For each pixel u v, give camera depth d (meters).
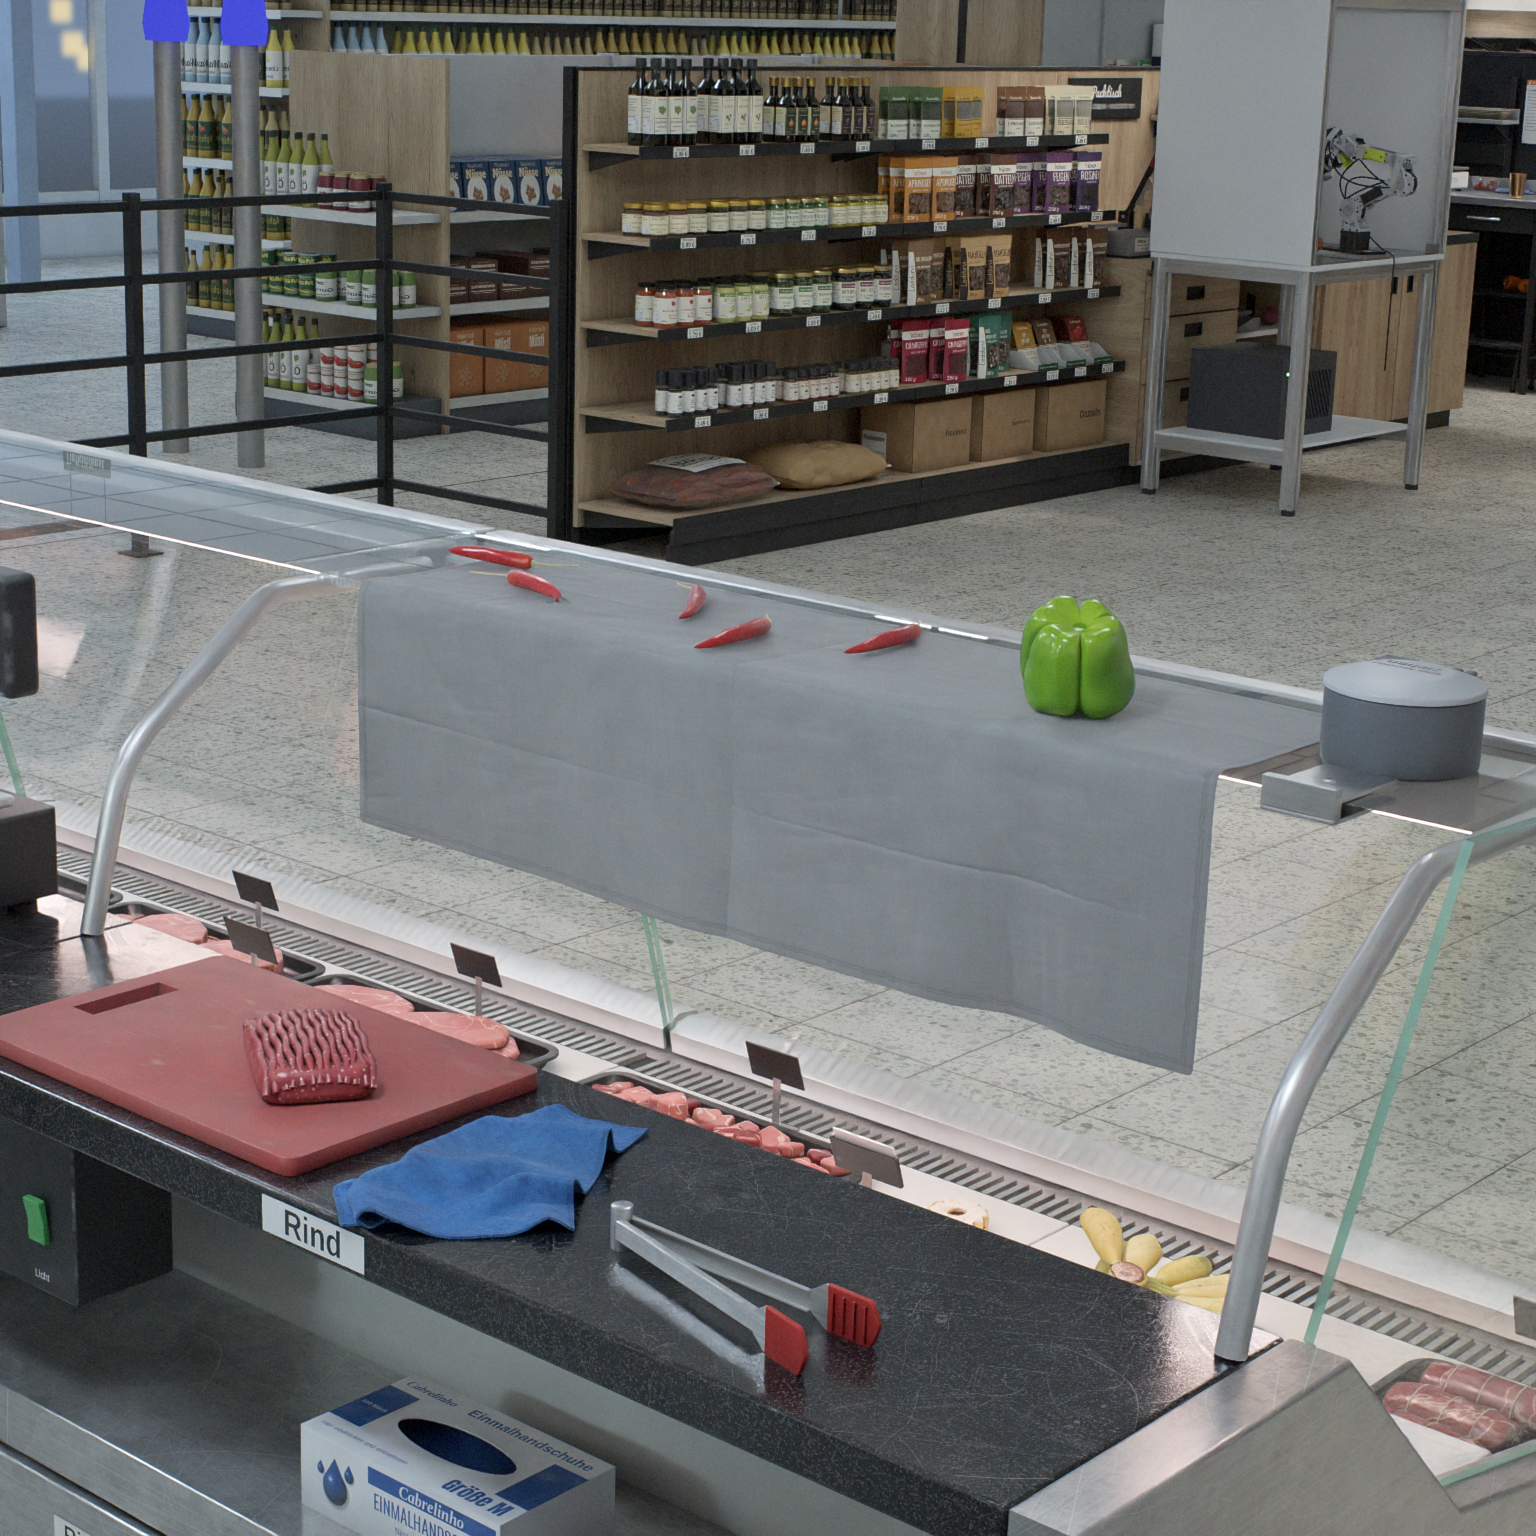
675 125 8.890
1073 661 2.198
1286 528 10.053
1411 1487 1.987
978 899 2.242
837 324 9.488
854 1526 2.150
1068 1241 2.813
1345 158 10.421
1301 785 2.028
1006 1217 2.864
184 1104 2.208
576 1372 1.912
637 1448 2.292
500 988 3.462
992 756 2.210
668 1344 1.875
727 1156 2.179
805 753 2.336
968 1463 1.735
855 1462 1.758
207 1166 2.142
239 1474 2.299
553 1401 2.349
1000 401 10.263
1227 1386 1.841
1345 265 10.213
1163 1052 2.153
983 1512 1.697
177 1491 2.288
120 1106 2.238
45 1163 2.342
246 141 10.334
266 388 11.712
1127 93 11.037
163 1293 2.610
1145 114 11.168
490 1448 2.246
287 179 11.547
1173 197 10.341
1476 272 14.406
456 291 11.562
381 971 3.525
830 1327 1.894
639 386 9.320
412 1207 2.047
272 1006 2.423
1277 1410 1.815
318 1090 2.208
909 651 2.446
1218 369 10.552
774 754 2.358
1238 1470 1.788
